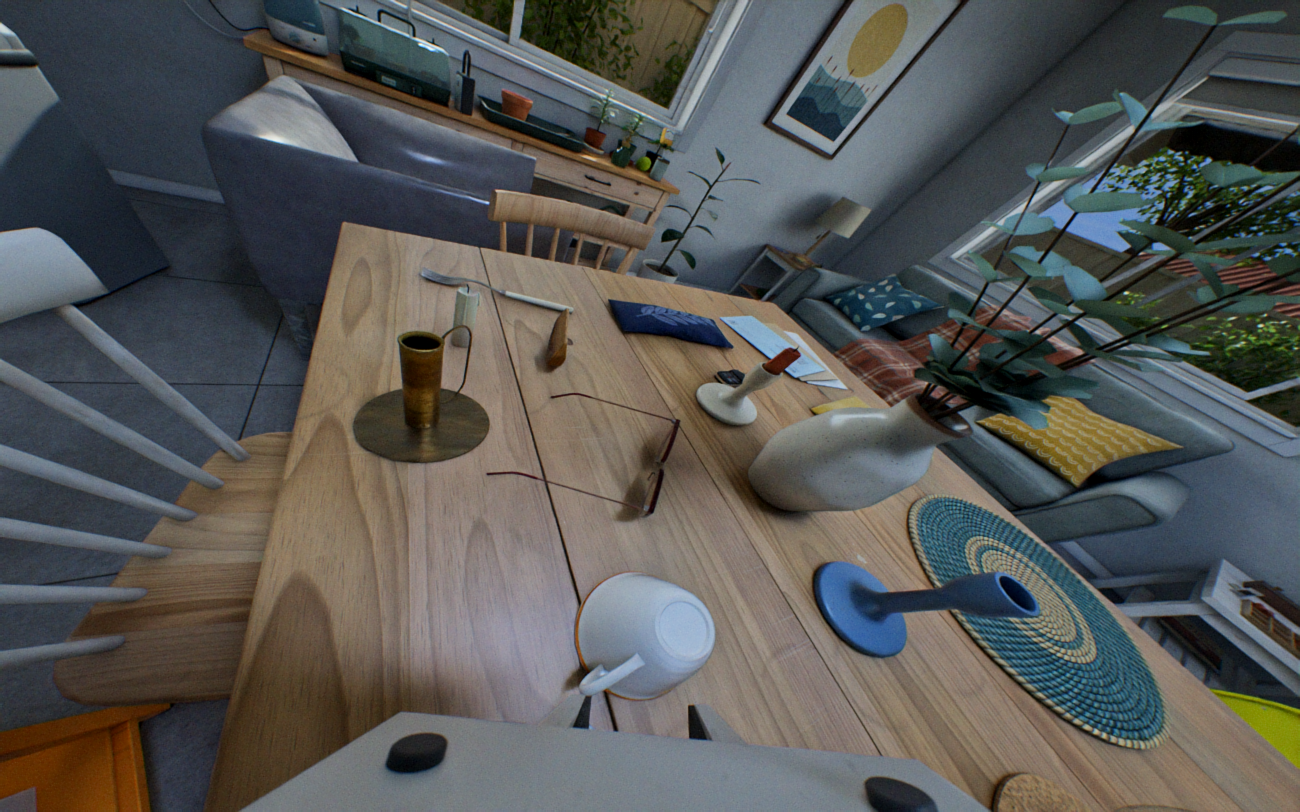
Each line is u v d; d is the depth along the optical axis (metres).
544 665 0.224
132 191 1.399
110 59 1.140
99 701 0.319
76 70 1.142
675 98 1.694
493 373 0.392
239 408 0.951
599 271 0.691
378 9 1.179
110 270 1.030
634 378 0.478
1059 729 0.320
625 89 1.615
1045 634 0.394
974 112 2.055
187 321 1.080
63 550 0.659
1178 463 1.481
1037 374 0.219
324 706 0.181
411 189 0.763
